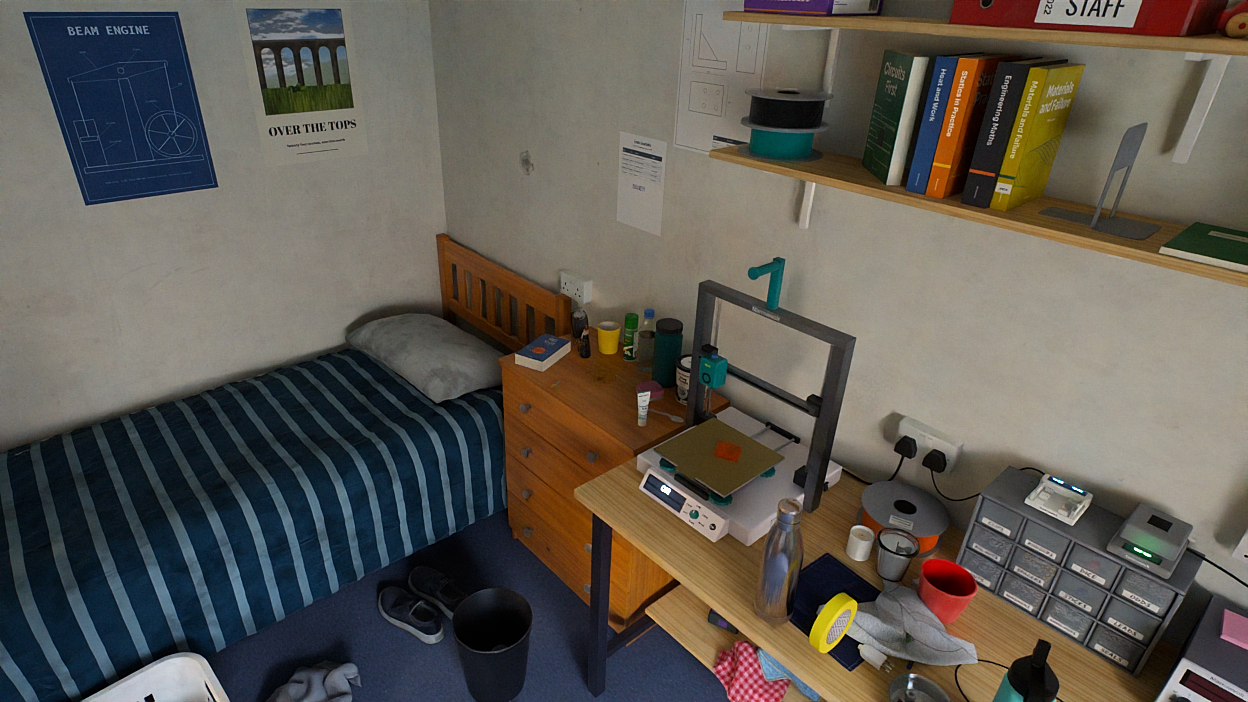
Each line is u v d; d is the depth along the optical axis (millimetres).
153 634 1985
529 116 2580
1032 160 1252
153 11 2296
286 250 2867
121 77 2303
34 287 2359
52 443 2401
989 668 1361
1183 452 1330
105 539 1947
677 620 2202
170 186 2510
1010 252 1460
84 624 1842
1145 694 1319
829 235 1772
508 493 2652
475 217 3090
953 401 1649
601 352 2433
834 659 1370
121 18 2247
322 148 2810
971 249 1518
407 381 2790
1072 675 1351
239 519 2079
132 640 1944
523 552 2705
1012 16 1128
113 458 2306
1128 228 1179
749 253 1984
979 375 1584
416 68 2944
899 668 1355
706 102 1944
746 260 2000
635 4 2039
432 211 3243
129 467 2266
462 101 2897
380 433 2434
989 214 1239
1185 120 1190
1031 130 1196
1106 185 1139
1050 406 1488
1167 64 1186
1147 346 1325
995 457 1611
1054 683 1075
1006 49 1360
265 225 2776
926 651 1377
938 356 1645
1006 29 1135
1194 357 1275
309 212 2872
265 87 2593
